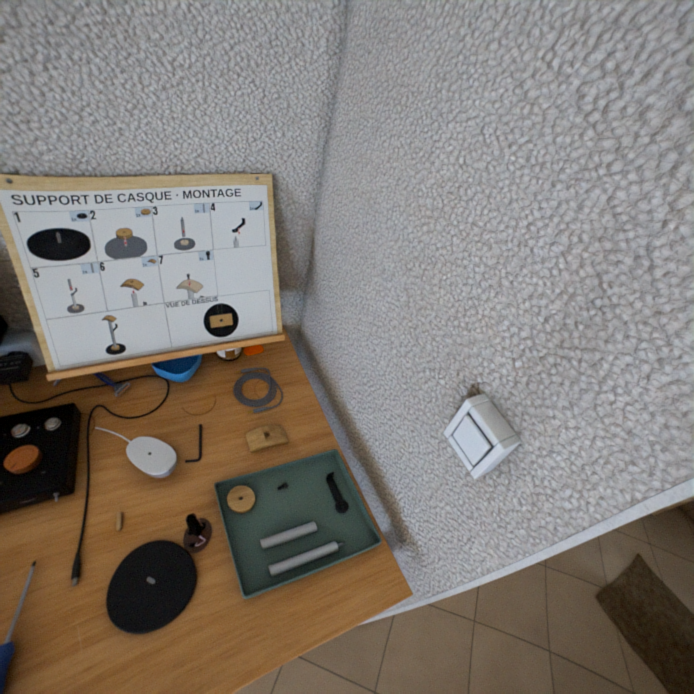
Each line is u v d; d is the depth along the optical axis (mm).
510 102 275
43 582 419
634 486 238
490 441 360
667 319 204
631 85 197
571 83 227
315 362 894
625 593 1262
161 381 709
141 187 514
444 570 508
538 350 308
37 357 615
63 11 365
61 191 462
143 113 459
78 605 409
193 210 565
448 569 497
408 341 503
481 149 318
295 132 583
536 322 305
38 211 456
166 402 675
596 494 269
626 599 1246
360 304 617
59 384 641
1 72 378
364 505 592
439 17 322
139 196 516
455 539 471
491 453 345
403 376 531
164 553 469
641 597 1265
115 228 513
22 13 356
